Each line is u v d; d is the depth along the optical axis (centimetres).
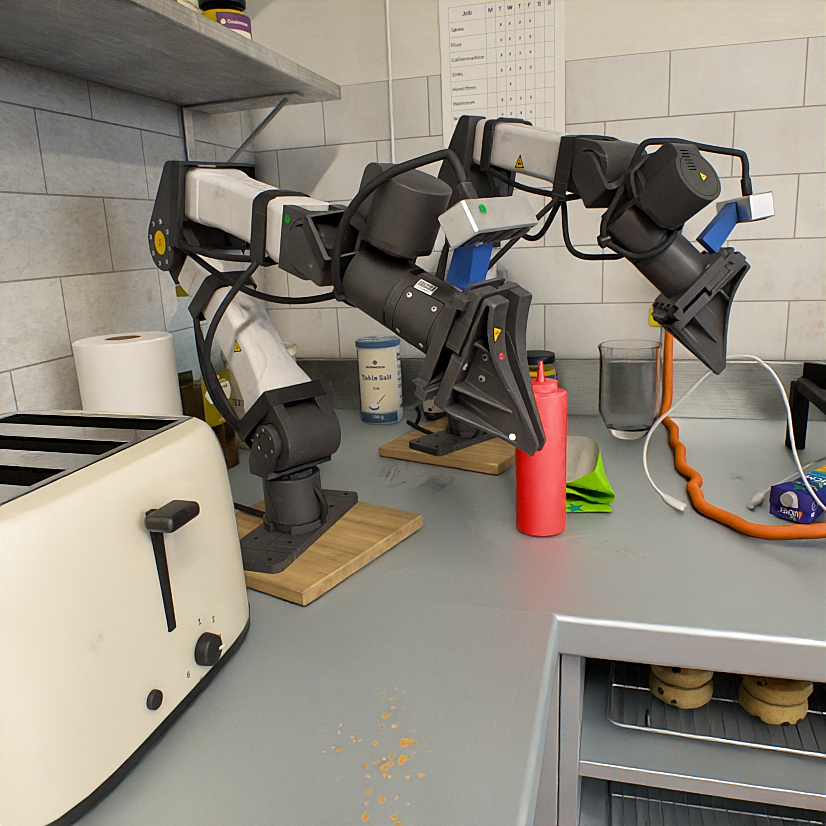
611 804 76.3
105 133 92.1
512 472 96.2
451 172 92.8
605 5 108.3
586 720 72.4
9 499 38.7
